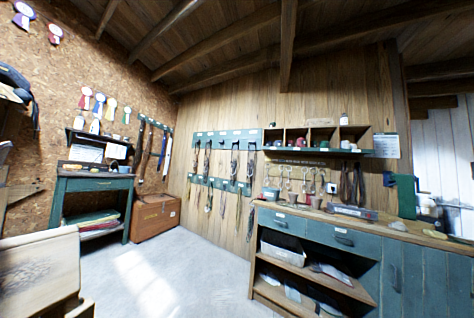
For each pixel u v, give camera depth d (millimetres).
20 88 742
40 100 1020
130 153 1823
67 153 1205
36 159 1017
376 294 672
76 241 228
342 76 1270
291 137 1468
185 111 2562
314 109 1376
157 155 2257
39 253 184
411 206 757
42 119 1038
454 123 1497
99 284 929
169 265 1276
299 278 1181
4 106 795
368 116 1123
